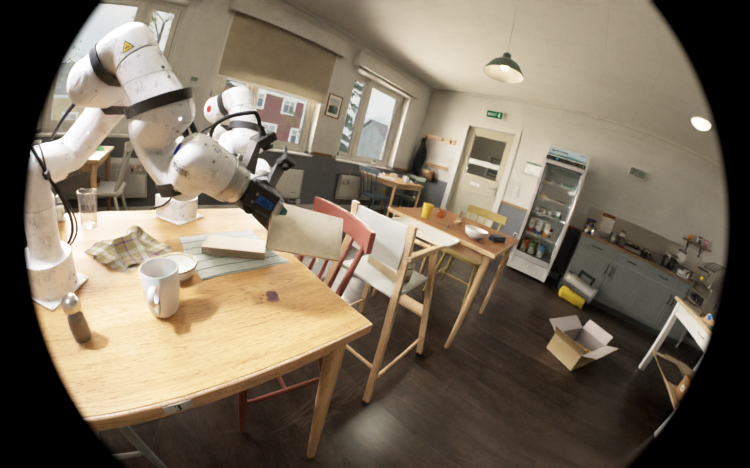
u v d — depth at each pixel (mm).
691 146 1825
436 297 2188
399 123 4673
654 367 1426
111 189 1365
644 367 1391
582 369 1450
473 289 1397
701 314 880
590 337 1702
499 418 1025
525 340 1767
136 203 1986
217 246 602
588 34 1413
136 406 190
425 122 5013
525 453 810
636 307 2265
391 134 4710
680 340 1720
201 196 2528
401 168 5054
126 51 197
